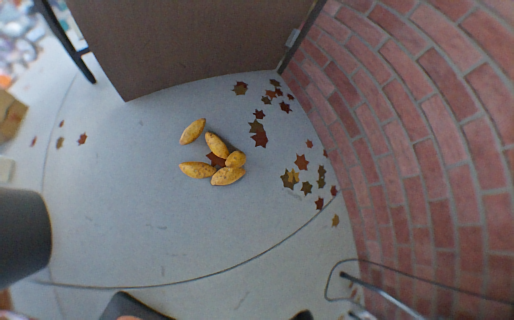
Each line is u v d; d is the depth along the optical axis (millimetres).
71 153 232
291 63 590
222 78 571
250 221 328
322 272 245
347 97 365
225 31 356
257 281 223
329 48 364
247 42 441
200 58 419
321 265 263
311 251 295
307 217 363
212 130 439
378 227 228
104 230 183
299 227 340
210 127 442
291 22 399
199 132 384
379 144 269
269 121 517
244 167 406
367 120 305
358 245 292
